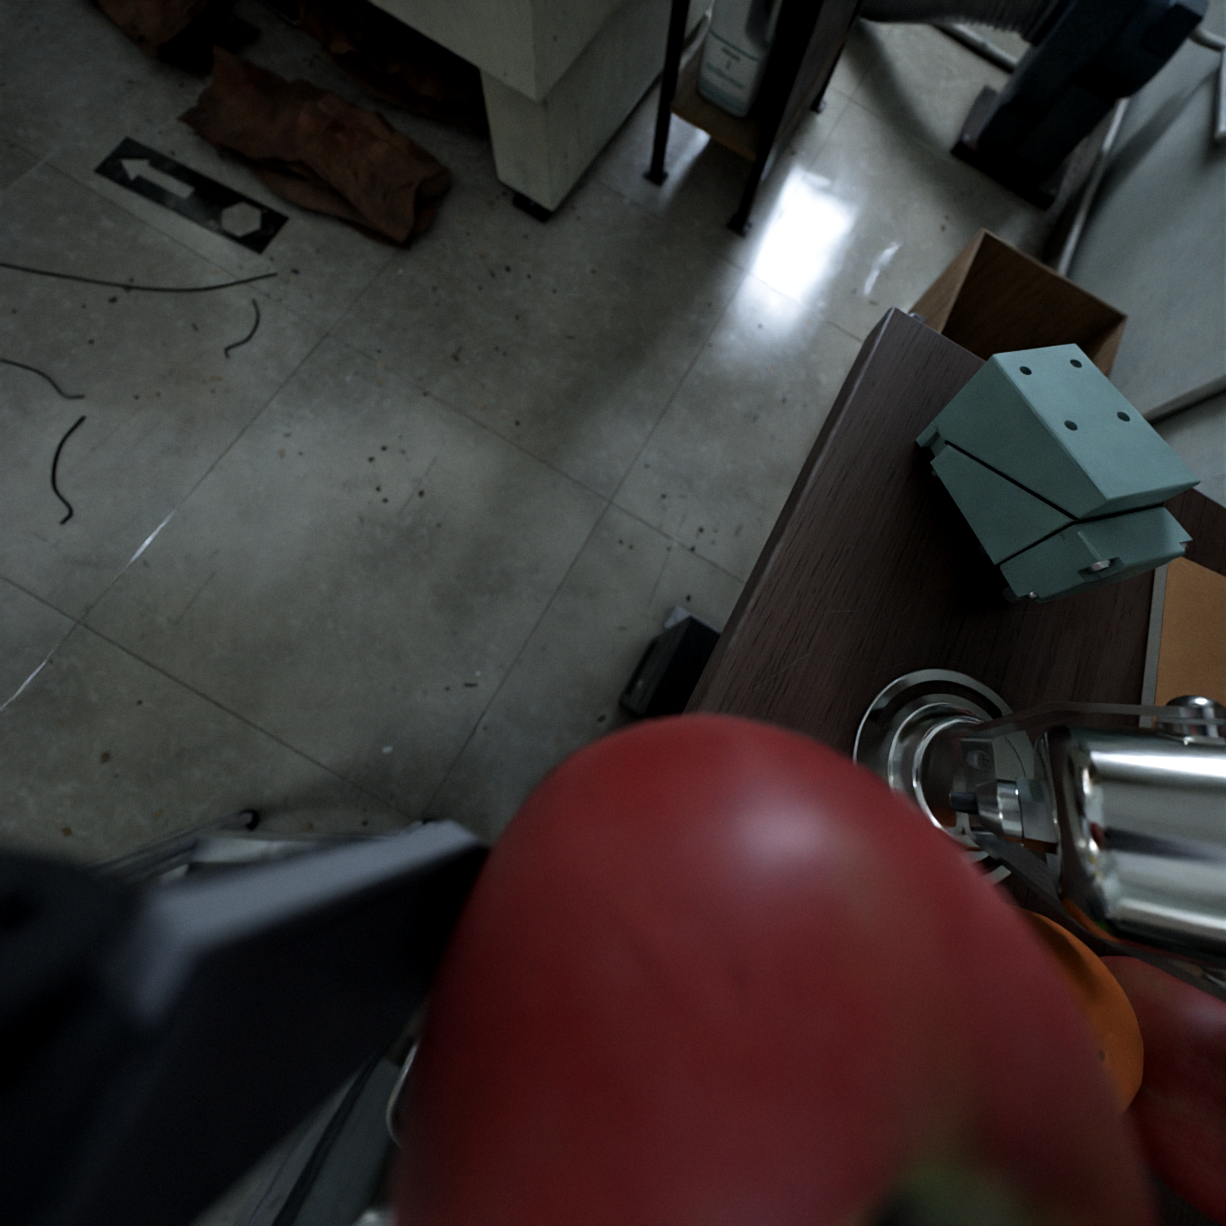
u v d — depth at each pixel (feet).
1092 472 0.528
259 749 2.714
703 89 3.367
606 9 2.858
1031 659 0.708
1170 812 0.339
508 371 3.385
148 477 2.928
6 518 2.781
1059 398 0.579
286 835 2.320
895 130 4.374
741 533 3.370
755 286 3.815
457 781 2.814
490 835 2.780
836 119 4.304
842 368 3.767
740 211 3.760
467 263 3.516
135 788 2.599
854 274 3.973
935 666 0.685
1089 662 0.719
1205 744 0.361
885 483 0.735
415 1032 2.545
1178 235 2.832
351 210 3.399
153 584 2.812
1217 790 0.332
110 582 2.785
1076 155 4.629
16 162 3.220
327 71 3.692
